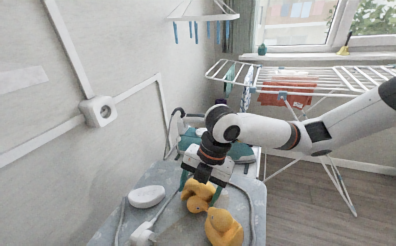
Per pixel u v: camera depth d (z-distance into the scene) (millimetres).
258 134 393
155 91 851
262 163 1919
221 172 398
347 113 447
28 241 457
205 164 392
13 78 193
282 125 440
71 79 492
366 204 1521
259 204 500
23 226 442
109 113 568
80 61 508
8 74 190
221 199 516
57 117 471
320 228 1366
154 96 848
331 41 1479
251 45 1504
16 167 413
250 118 396
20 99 403
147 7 740
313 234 1333
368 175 1763
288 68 1493
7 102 386
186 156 412
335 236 1323
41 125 443
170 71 961
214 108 374
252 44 1505
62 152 494
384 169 1751
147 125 824
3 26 371
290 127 454
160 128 934
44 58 434
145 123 808
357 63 1423
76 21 490
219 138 355
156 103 871
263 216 474
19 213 431
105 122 549
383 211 1473
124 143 701
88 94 526
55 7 434
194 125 1412
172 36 942
